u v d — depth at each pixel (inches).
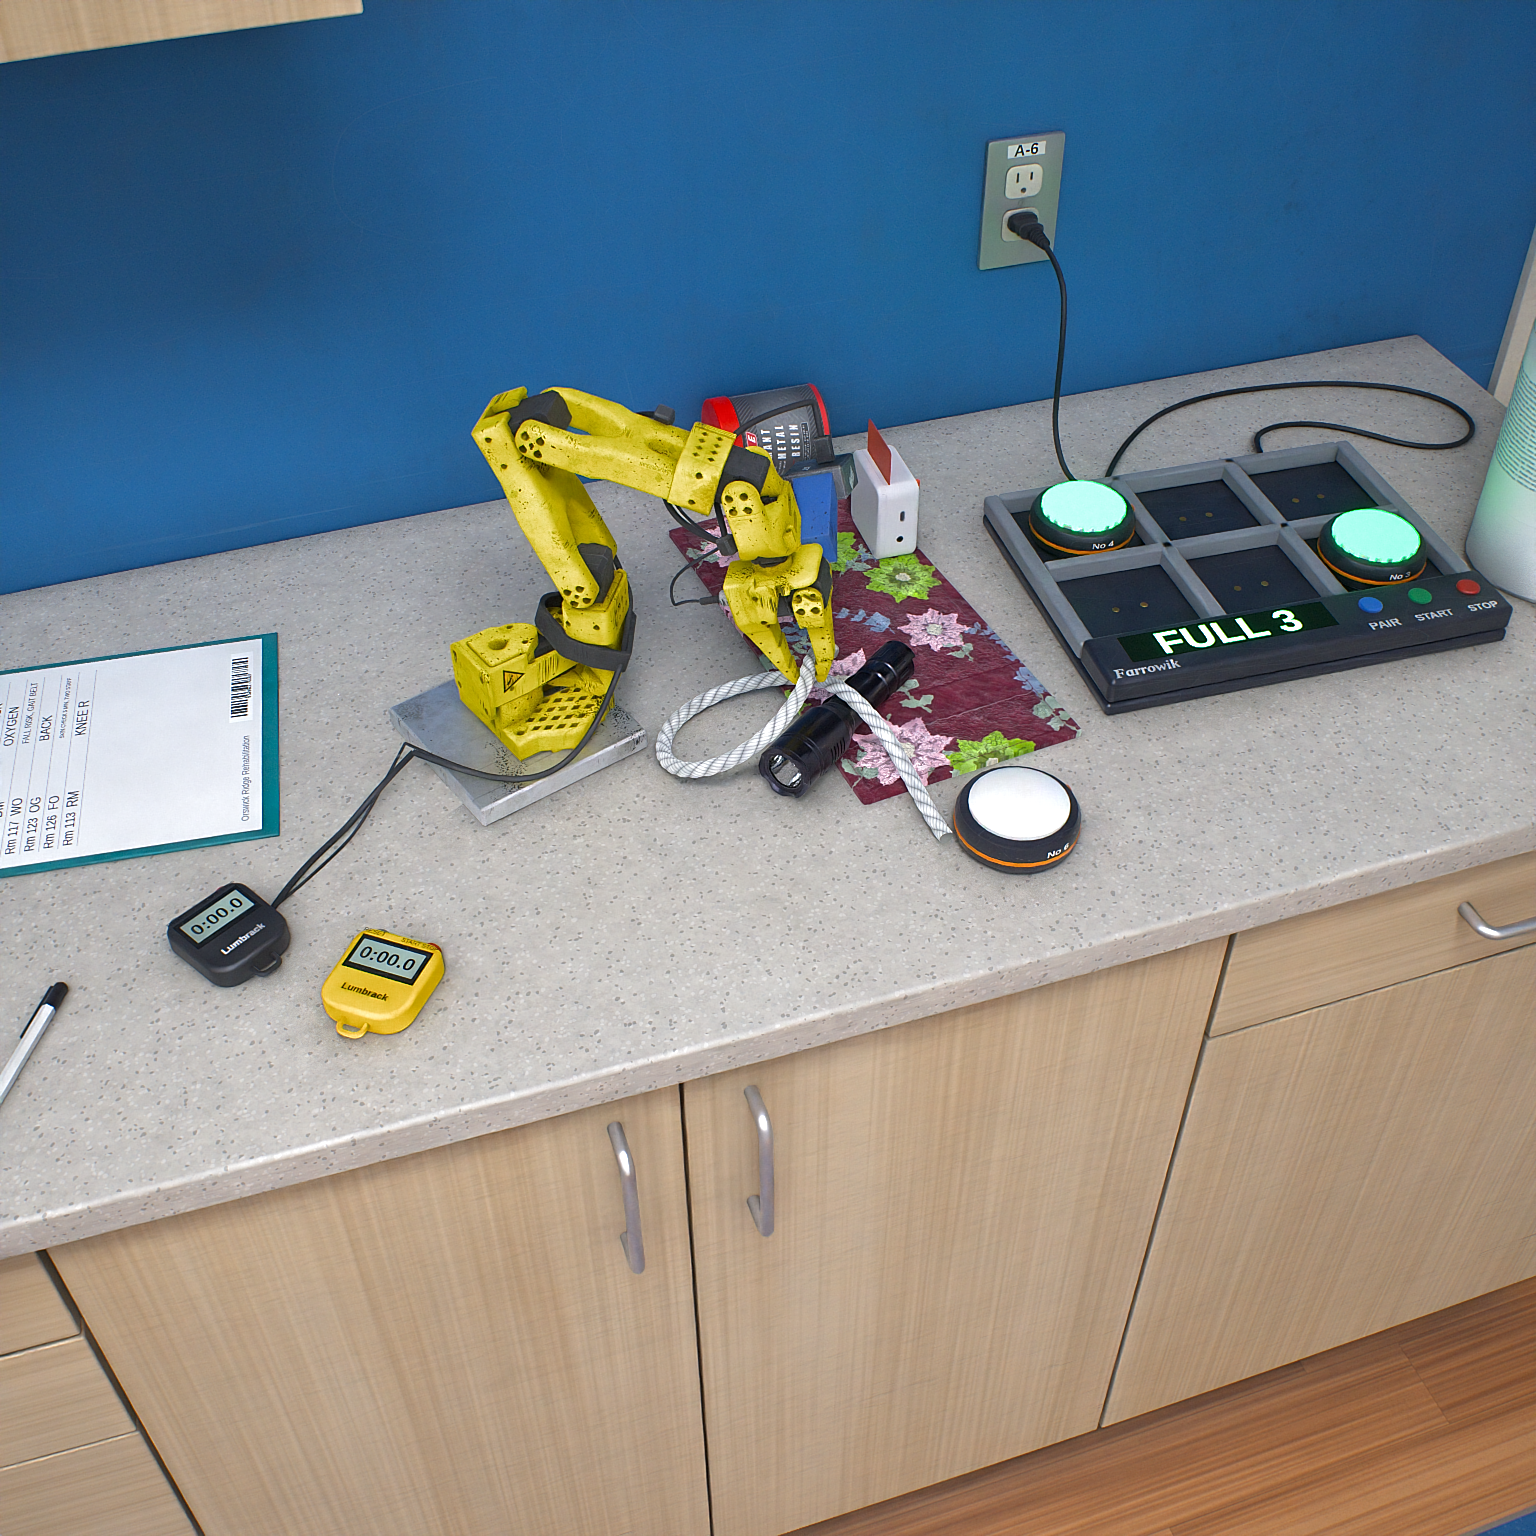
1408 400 63.00
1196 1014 49.18
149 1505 48.73
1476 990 53.62
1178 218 59.90
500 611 53.84
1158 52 55.44
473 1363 49.10
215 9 34.03
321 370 53.50
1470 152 61.97
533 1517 56.53
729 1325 52.25
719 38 50.63
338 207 50.31
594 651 46.85
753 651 52.20
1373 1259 64.57
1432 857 46.06
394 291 52.58
